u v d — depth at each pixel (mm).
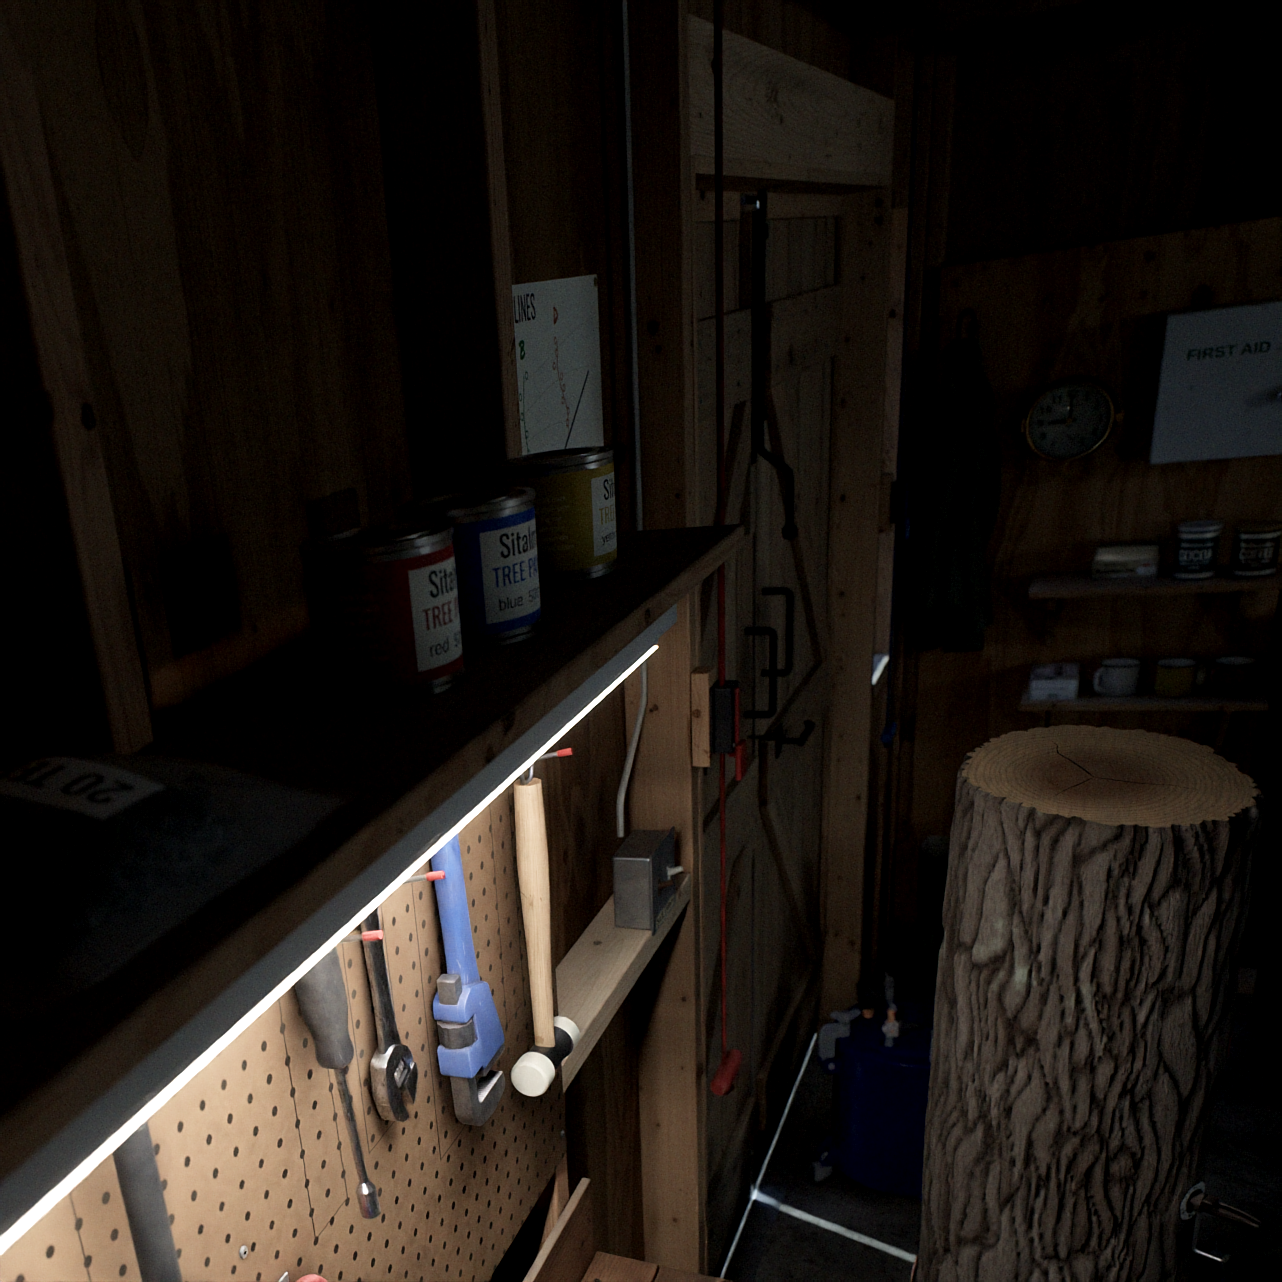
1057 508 3411
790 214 2395
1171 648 3412
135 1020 442
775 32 2196
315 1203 963
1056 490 3396
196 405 912
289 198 988
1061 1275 1371
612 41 1504
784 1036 3113
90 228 803
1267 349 2982
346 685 761
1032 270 3235
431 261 1125
